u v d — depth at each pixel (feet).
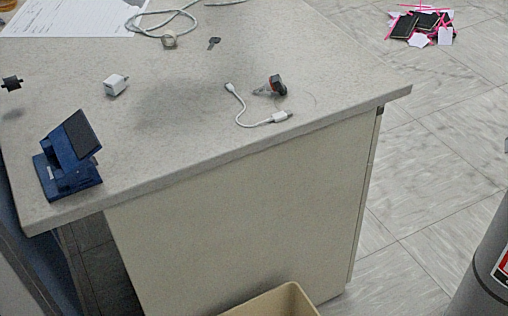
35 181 2.487
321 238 3.811
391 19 8.370
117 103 2.924
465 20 8.299
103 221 5.437
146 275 3.062
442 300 4.657
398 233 5.220
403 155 6.049
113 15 3.679
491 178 5.742
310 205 3.436
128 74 3.134
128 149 2.638
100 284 4.874
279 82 2.852
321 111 2.823
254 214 3.189
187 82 3.056
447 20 7.958
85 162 2.338
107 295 4.785
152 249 2.928
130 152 2.621
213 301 3.649
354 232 4.006
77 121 2.477
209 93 2.970
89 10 3.743
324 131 2.982
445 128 6.381
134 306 4.695
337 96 2.918
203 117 2.811
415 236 5.187
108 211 2.560
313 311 3.626
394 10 8.602
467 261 4.954
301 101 2.893
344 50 3.266
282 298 3.860
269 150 2.854
